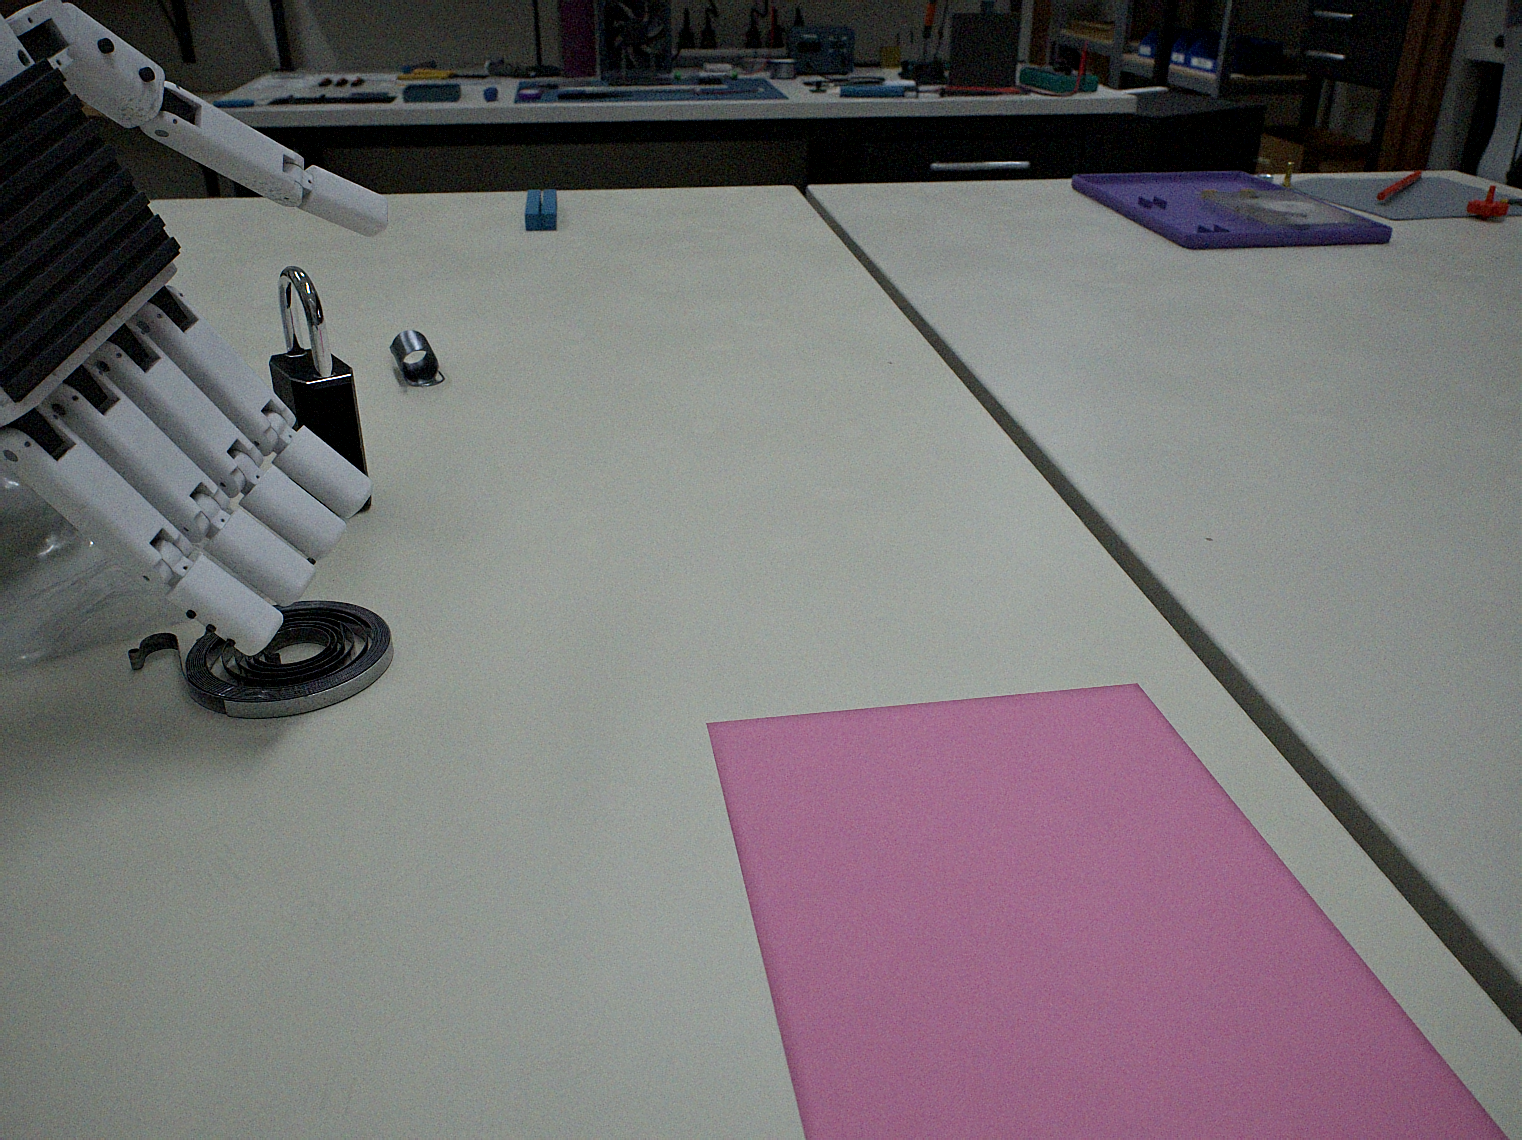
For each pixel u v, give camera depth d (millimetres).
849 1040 279
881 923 311
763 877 326
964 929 309
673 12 2524
